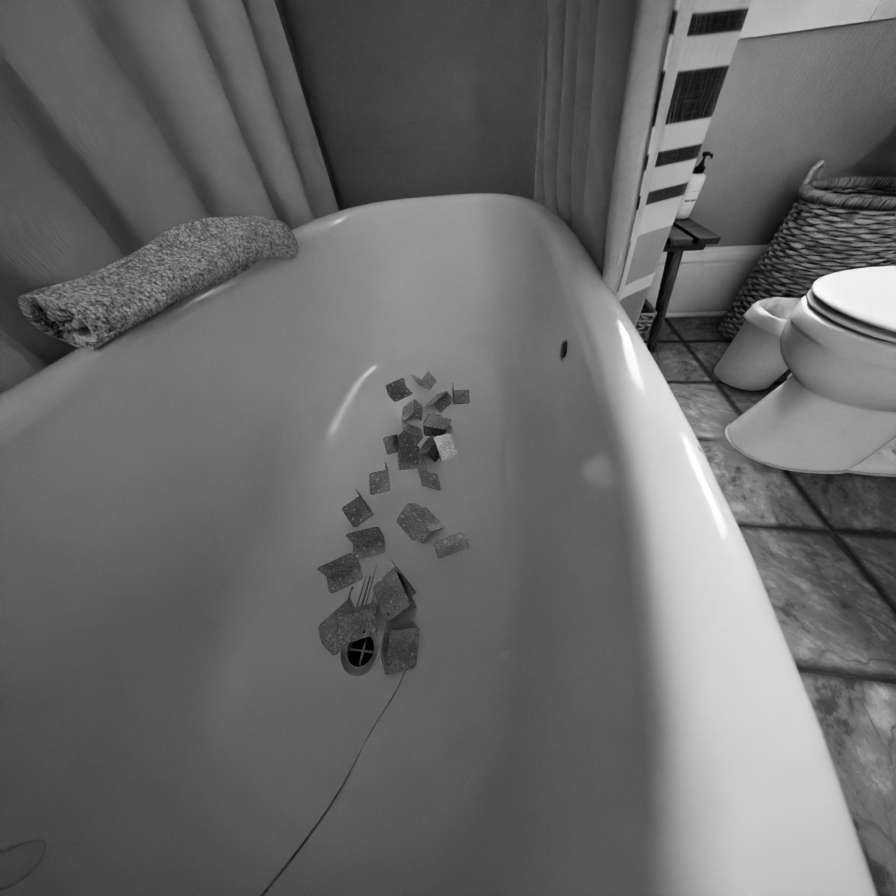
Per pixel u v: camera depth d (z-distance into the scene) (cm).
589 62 42.5
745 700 11.9
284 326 71.0
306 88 105.5
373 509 68.3
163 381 45.7
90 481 37.0
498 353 93.6
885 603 62.8
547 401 47.0
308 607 55.2
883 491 79.2
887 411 67.4
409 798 37.8
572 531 29.4
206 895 29.5
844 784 47.4
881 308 57.0
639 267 40.1
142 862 30.1
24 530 31.4
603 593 20.5
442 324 105.3
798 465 83.7
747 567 15.5
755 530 75.1
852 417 71.3
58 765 29.9
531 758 25.8
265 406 64.9
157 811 34.1
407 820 36.2
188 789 37.3
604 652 18.6
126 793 33.1
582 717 19.3
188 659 44.5
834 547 70.9
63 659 32.6
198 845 33.6
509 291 86.5
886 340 55.4
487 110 104.6
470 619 51.3
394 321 105.5
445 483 71.4
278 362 69.0
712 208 117.6
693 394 109.9
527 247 73.3
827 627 60.9
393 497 70.1
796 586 66.2
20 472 31.6
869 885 9.5
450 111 105.8
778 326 92.0
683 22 24.7
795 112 97.2
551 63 55.6
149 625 41.1
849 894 9.1
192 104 57.3
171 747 38.7
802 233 99.8
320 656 50.1
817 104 95.4
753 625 13.6
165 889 29.0
